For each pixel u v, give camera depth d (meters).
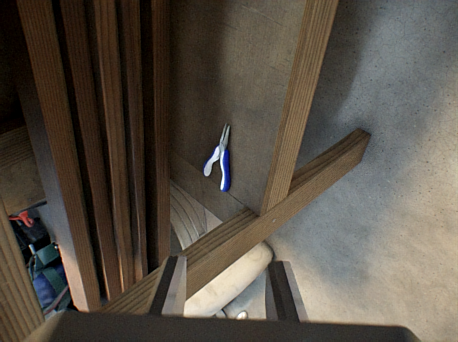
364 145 1.019
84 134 0.769
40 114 0.703
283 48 0.583
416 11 0.828
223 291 1.349
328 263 1.325
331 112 1.073
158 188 0.950
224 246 0.739
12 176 1.024
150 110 0.826
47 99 0.687
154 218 1.025
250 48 0.626
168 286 0.149
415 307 1.151
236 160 0.764
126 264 1.065
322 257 1.333
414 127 0.933
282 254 1.475
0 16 0.643
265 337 0.105
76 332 0.104
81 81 0.707
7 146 0.920
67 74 0.701
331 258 1.306
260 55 0.618
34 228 2.906
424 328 1.160
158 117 0.830
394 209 1.063
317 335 0.107
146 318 0.110
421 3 0.816
